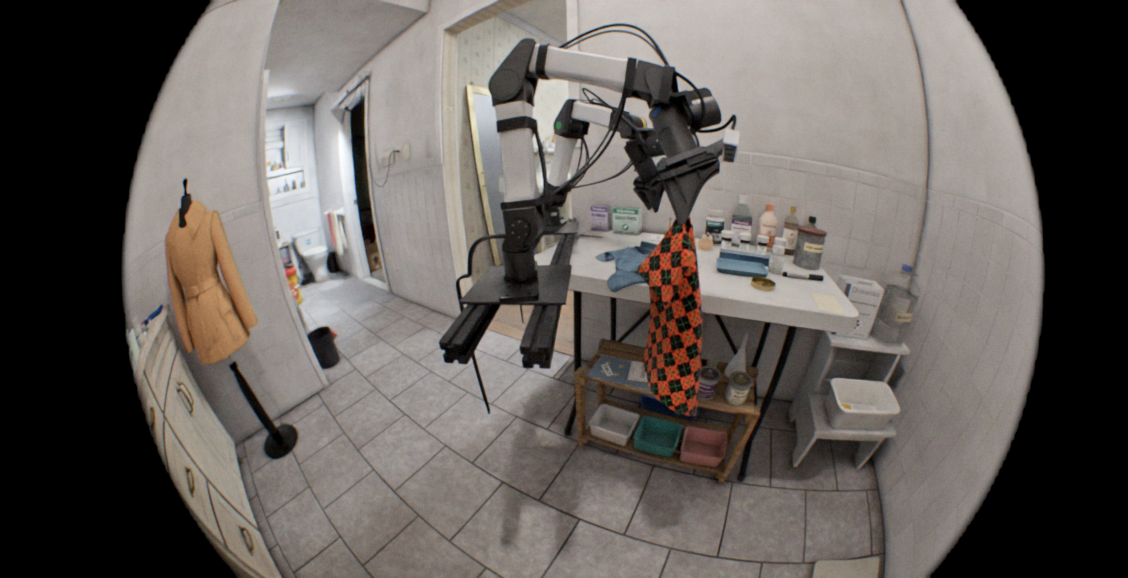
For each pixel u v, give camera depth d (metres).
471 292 0.538
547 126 2.812
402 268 2.205
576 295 0.898
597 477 0.889
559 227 1.062
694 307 0.471
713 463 0.789
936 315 0.494
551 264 0.701
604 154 1.167
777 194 0.910
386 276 2.395
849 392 0.729
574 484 0.861
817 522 0.517
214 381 0.512
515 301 0.496
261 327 0.824
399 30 1.393
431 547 0.558
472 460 0.936
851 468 0.654
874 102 0.585
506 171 0.492
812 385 0.868
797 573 0.374
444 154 1.595
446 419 1.129
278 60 0.934
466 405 1.228
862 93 0.601
